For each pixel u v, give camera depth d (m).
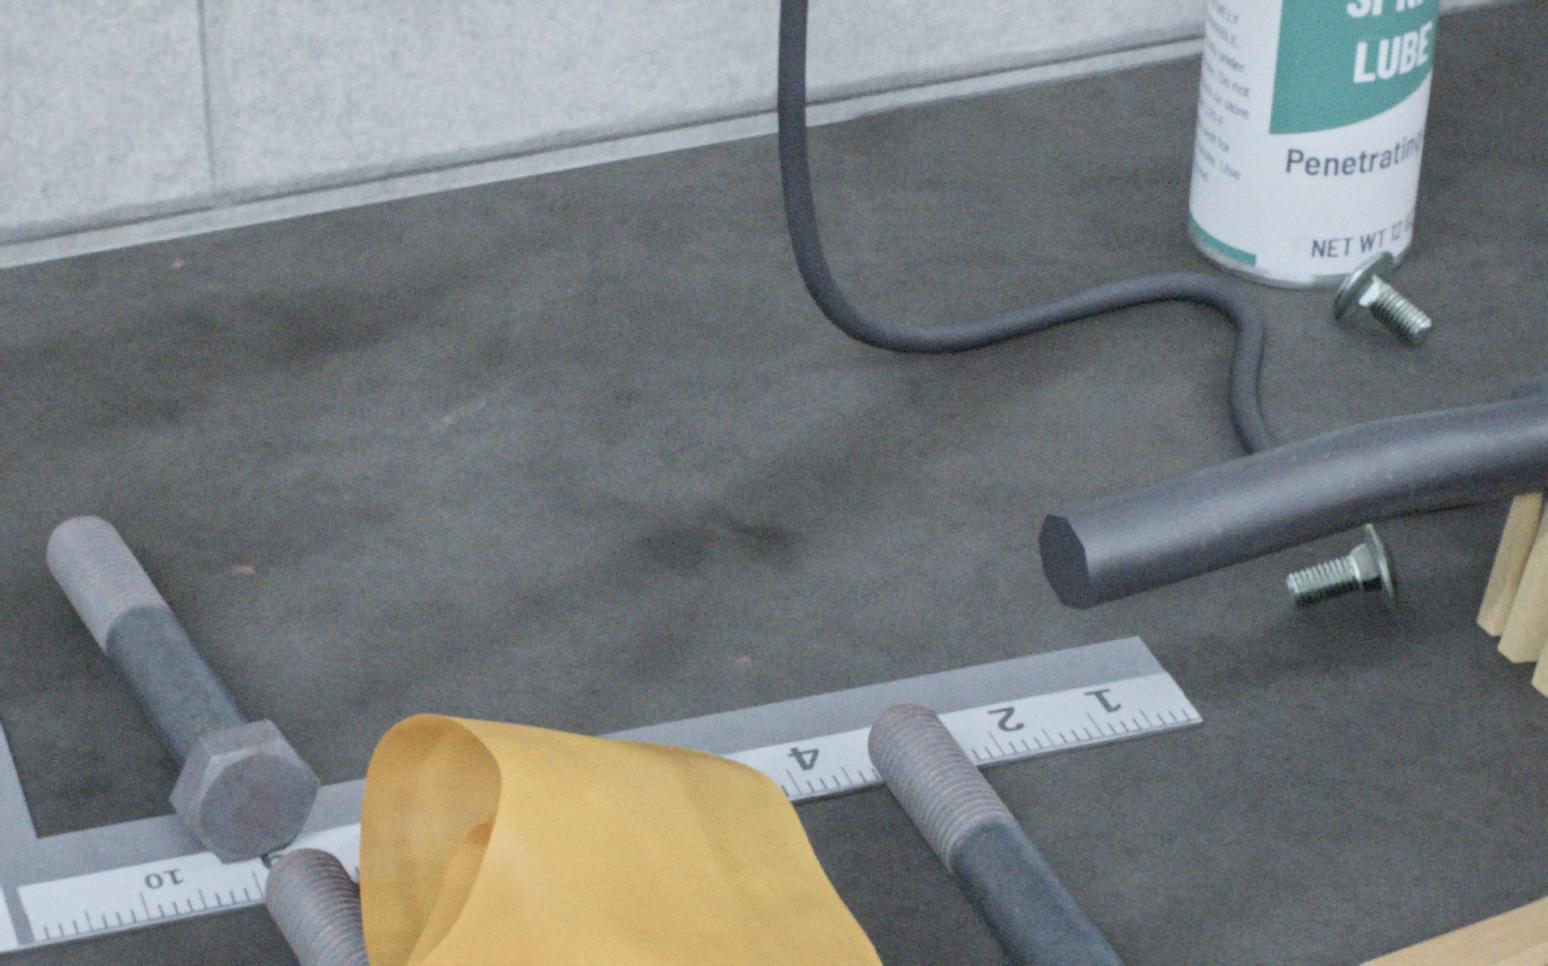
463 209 1.122
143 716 0.904
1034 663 0.925
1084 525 0.841
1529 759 0.899
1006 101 1.189
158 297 1.074
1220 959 0.834
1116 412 1.030
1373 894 0.854
